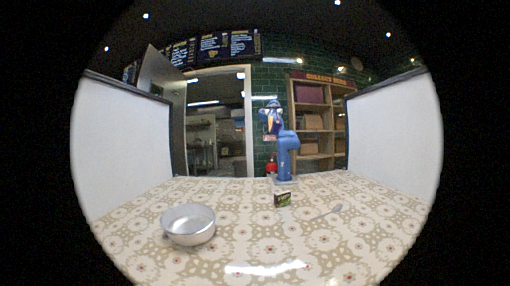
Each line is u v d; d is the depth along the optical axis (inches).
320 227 14.51
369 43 47.21
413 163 11.93
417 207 6.51
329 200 21.87
